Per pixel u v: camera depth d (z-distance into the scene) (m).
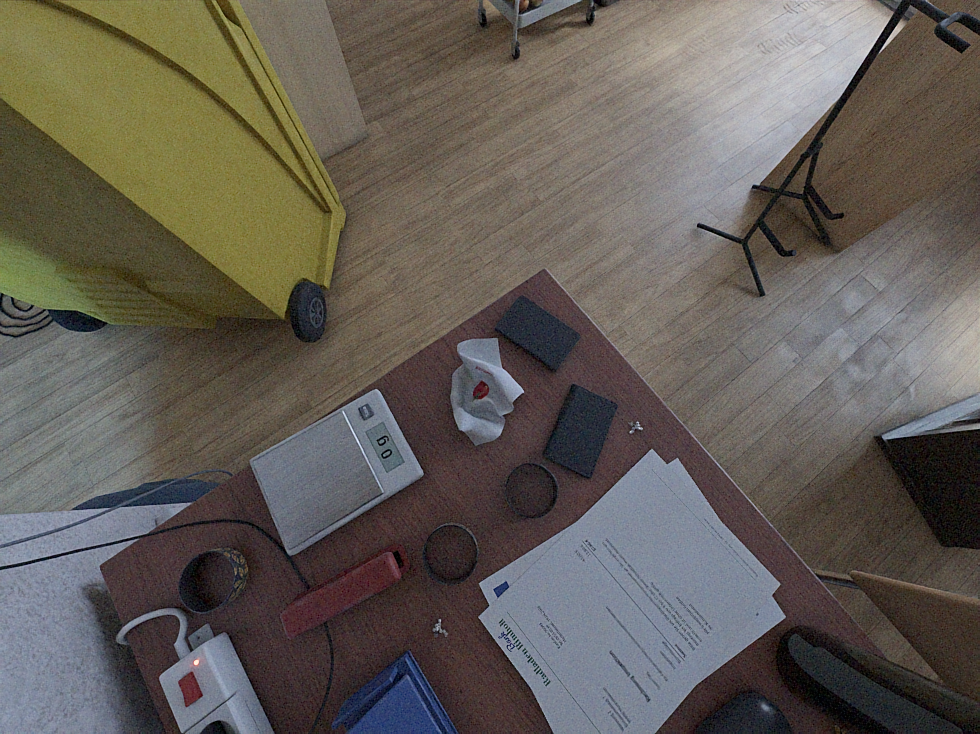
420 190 1.516
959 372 1.302
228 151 0.853
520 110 1.645
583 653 0.424
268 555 0.454
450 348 0.533
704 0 1.872
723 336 1.337
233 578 0.446
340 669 0.420
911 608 0.448
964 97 0.973
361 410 0.481
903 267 1.424
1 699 0.331
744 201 1.509
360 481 0.455
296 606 0.399
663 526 0.464
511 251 1.434
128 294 0.973
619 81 1.700
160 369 1.291
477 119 1.628
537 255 1.430
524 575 0.447
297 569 0.447
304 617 0.395
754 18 1.835
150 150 0.659
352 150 1.575
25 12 0.469
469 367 0.478
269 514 0.468
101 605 0.456
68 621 0.415
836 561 1.124
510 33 1.789
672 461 0.488
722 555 0.454
